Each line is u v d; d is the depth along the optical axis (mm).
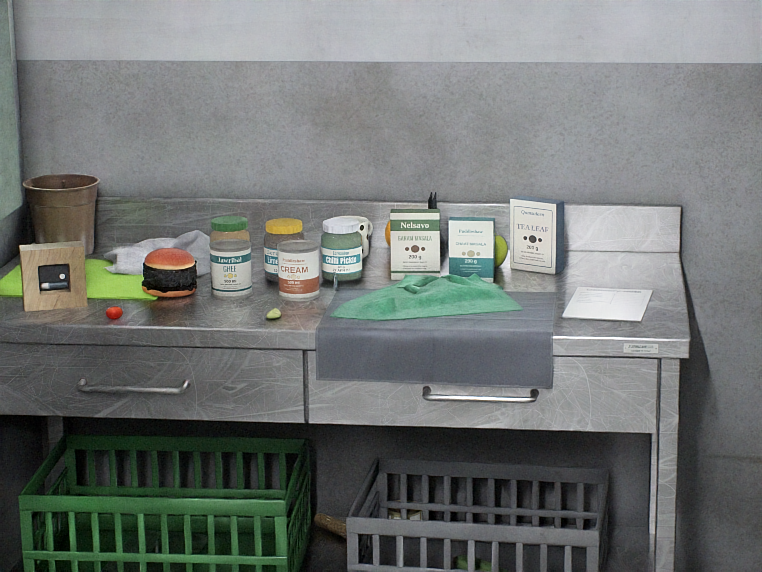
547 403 3407
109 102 4012
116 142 4034
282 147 3991
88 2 3959
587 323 3425
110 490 4047
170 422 4195
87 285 3715
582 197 3939
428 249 3716
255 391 3471
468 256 3699
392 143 3959
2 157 3278
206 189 4037
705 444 4053
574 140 3909
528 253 3780
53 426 4165
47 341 3478
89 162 4054
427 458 4142
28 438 4148
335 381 3446
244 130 3991
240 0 3918
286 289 3597
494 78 3894
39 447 4230
